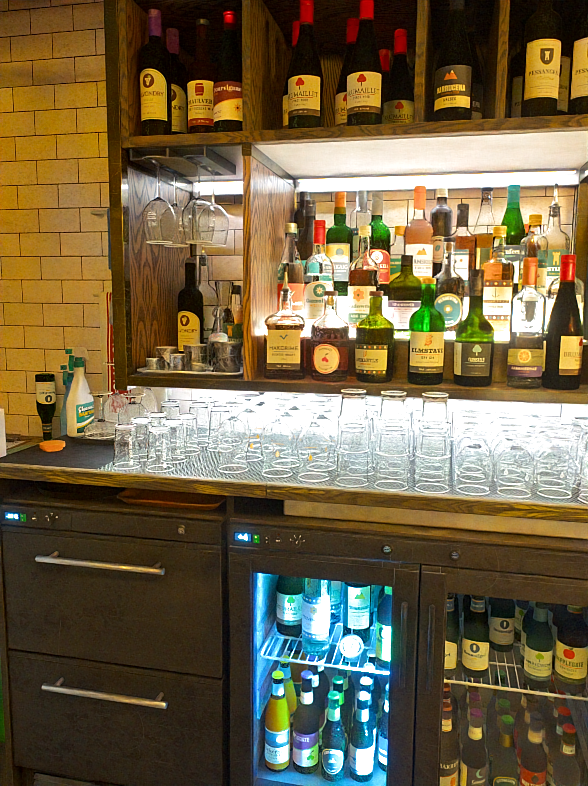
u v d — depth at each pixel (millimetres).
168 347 1761
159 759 1678
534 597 1415
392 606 1492
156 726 1667
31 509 1665
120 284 1619
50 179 2153
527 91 1396
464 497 1394
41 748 1755
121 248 1606
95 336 2191
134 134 1597
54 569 1673
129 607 1639
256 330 1611
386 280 1811
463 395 1474
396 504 1424
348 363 1681
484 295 1637
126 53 1544
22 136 2157
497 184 1826
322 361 1553
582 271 1802
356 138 1464
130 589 1632
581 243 1793
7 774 1786
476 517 1485
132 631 1646
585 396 1417
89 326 2191
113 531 1621
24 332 2247
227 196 2030
